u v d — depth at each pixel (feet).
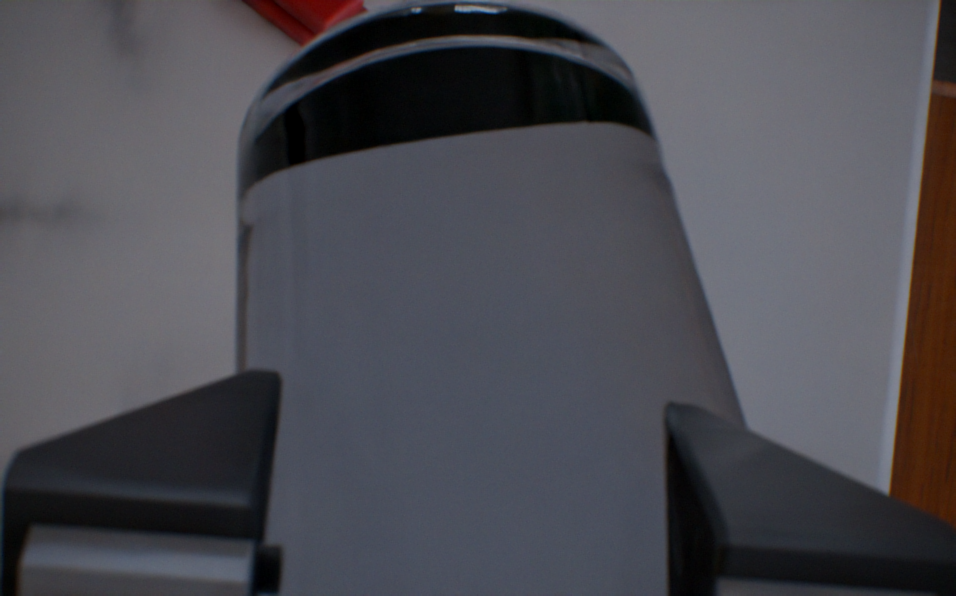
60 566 0.873
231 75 1.711
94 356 1.611
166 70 1.711
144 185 1.670
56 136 1.685
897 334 1.637
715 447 1.024
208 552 0.889
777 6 1.749
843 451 1.596
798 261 1.658
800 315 1.640
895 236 1.669
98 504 0.892
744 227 1.668
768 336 1.632
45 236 1.650
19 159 1.676
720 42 1.735
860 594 0.904
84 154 1.679
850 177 1.688
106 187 1.668
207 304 1.631
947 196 2.683
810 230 1.669
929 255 2.650
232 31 1.727
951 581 0.906
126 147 1.682
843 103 1.715
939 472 2.536
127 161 1.678
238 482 0.910
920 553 0.906
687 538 0.984
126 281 1.636
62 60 1.712
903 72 1.728
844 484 0.984
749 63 1.727
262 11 1.720
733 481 0.973
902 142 1.702
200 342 1.618
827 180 1.687
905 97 1.718
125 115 1.694
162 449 0.945
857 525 0.927
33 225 1.653
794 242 1.664
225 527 0.896
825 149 1.698
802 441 1.599
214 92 1.704
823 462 1.592
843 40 1.738
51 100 1.697
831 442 1.599
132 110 1.696
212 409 1.013
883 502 0.962
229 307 1.630
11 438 1.583
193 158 1.680
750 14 1.746
